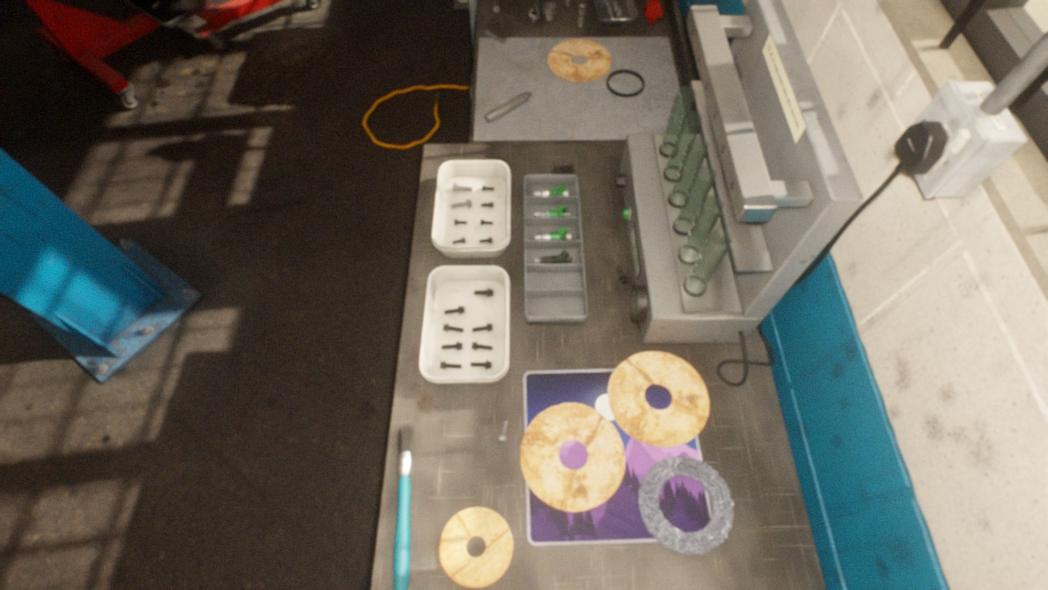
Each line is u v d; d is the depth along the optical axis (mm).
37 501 1725
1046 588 504
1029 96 556
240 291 2118
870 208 756
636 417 943
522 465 902
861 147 775
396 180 2408
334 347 1998
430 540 851
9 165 1453
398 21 2992
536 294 1059
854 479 797
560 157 1264
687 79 1434
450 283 1085
